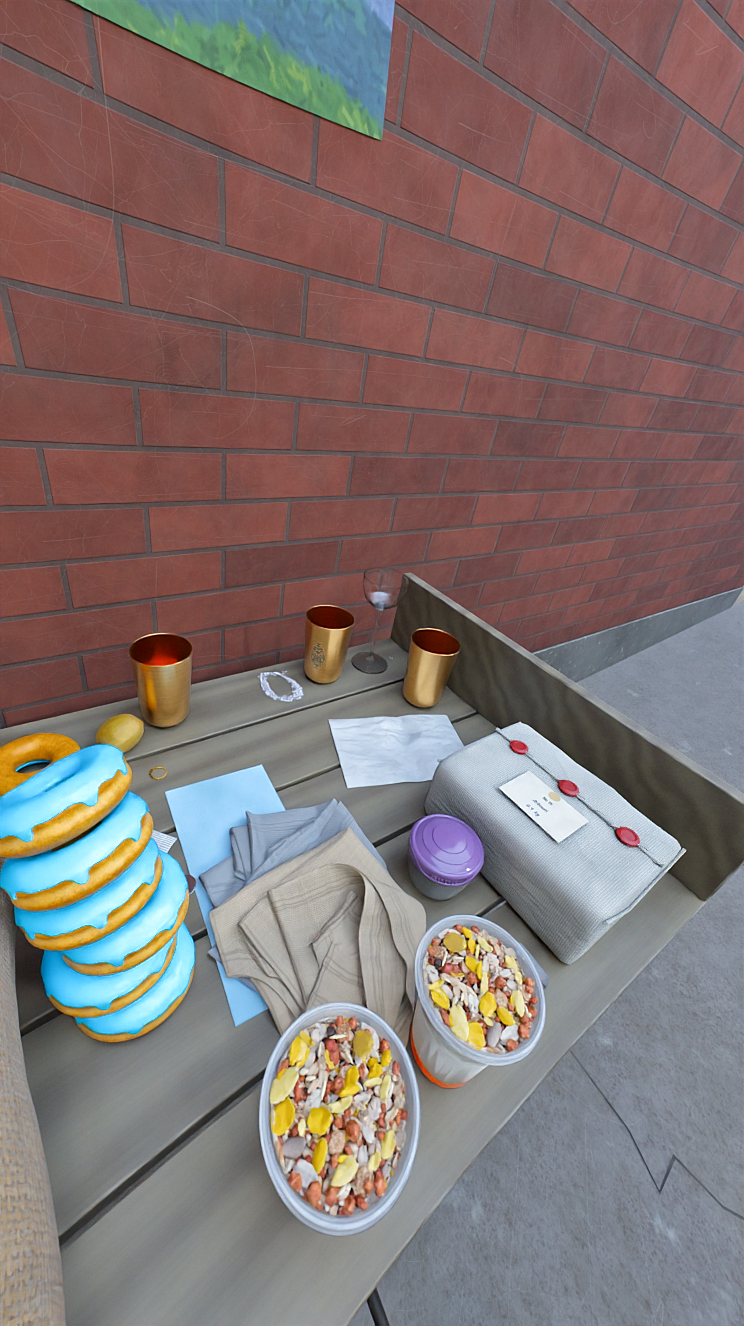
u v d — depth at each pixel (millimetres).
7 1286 231
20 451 587
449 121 667
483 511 1110
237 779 626
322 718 751
